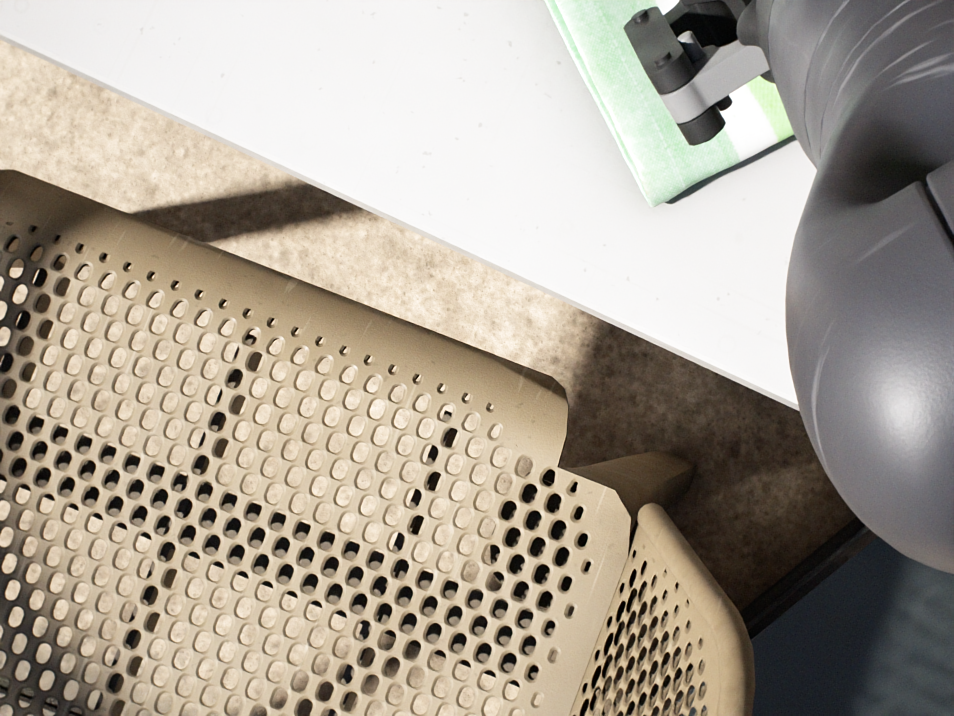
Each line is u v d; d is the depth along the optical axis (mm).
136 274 1110
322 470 1091
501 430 1089
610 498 1081
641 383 1539
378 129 813
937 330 361
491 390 1098
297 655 1527
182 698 1082
